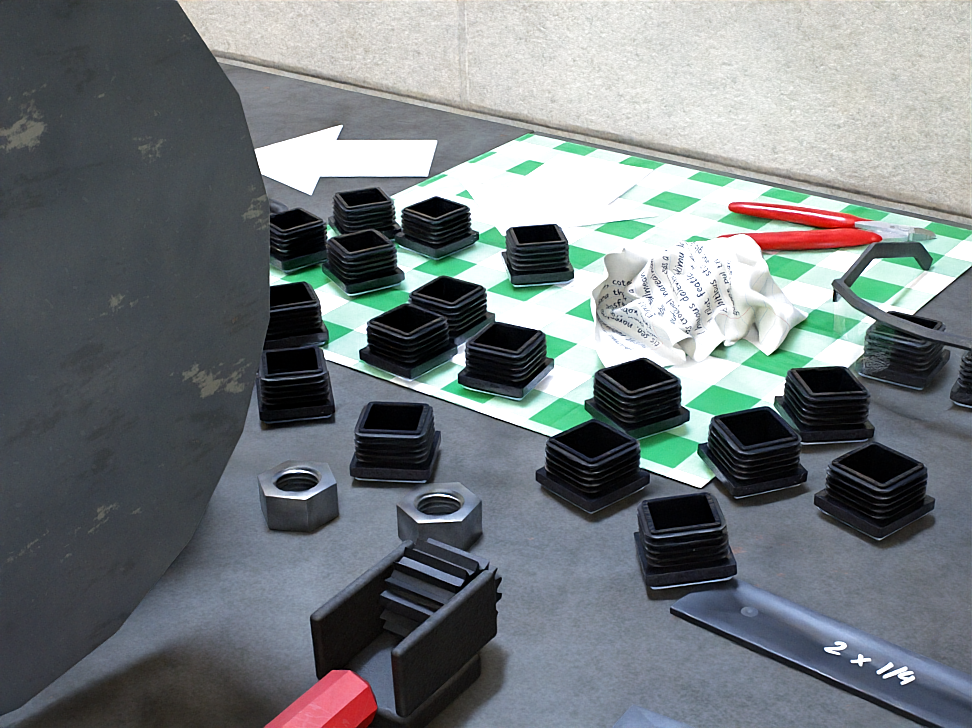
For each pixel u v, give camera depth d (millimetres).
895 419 740
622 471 676
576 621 608
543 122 1140
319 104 1186
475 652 567
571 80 1111
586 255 917
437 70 1182
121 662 593
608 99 1098
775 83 1014
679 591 623
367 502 688
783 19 994
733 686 571
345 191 947
